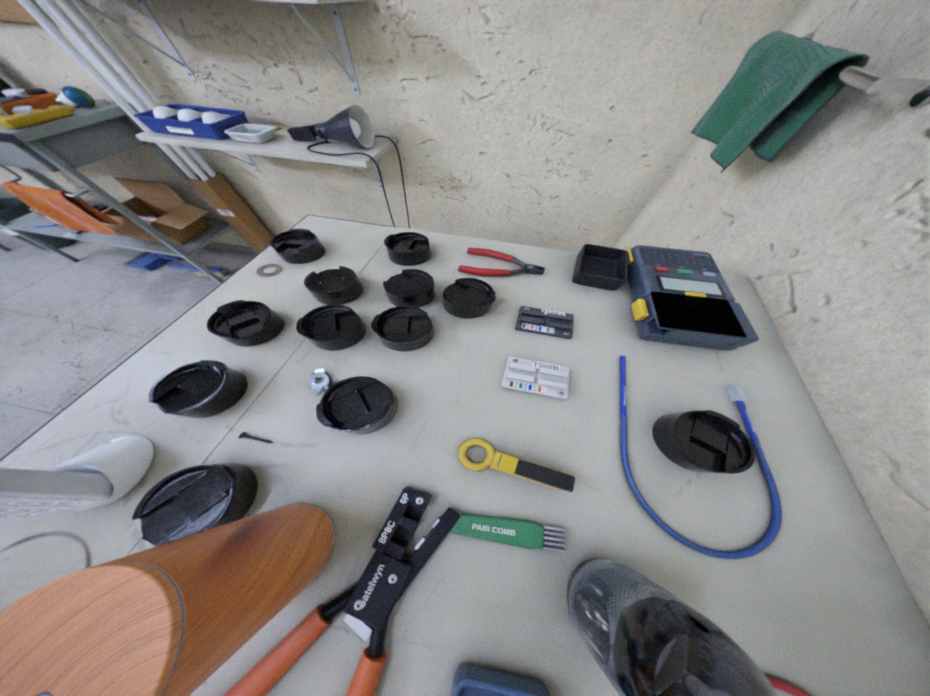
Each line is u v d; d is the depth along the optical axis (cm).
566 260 44.2
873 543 22.5
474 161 87.7
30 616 9.3
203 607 10.5
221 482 22.0
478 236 117.1
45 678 8.5
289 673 17.5
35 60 86.7
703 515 23.3
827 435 27.8
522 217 103.6
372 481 24.2
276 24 66.7
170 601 9.7
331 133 75.4
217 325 31.3
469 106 74.2
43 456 24.7
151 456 24.7
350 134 72.8
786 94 37.4
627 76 62.5
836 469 25.9
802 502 24.1
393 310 33.3
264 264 41.5
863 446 25.5
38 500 18.4
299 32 67.2
